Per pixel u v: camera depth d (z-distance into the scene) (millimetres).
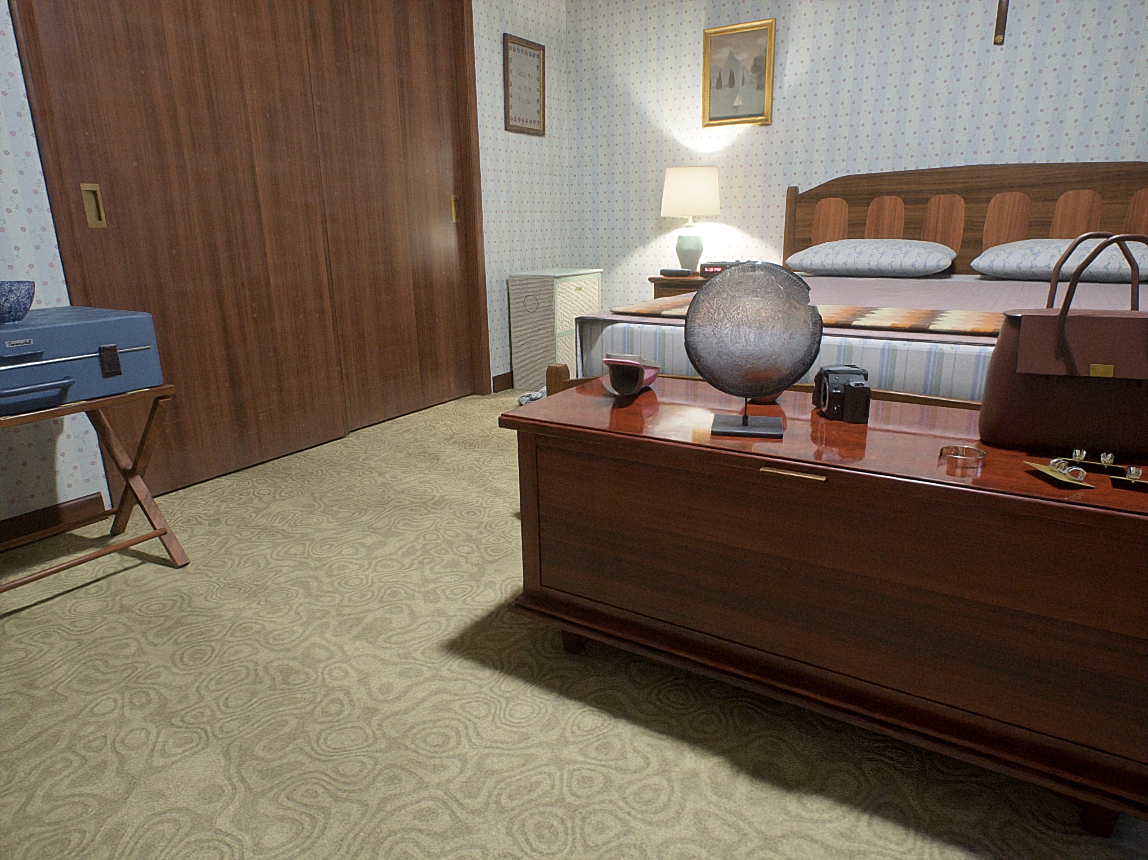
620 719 1323
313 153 2786
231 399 2633
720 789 1156
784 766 1202
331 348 2979
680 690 1401
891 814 1102
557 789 1162
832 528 1142
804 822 1090
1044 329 1077
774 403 1441
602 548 1396
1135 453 1068
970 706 1094
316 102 2813
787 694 1214
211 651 1559
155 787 1182
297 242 2778
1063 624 999
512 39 3602
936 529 1059
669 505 1292
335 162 2923
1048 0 2894
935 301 2178
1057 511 934
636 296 4185
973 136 3136
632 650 1364
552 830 1084
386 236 3200
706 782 1171
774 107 3539
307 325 2866
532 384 3887
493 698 1388
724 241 3832
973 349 1468
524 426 1373
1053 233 3017
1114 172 2866
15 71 1955
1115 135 2884
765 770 1194
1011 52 2997
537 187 3991
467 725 1314
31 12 1961
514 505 2333
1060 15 2886
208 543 2094
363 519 2244
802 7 3369
